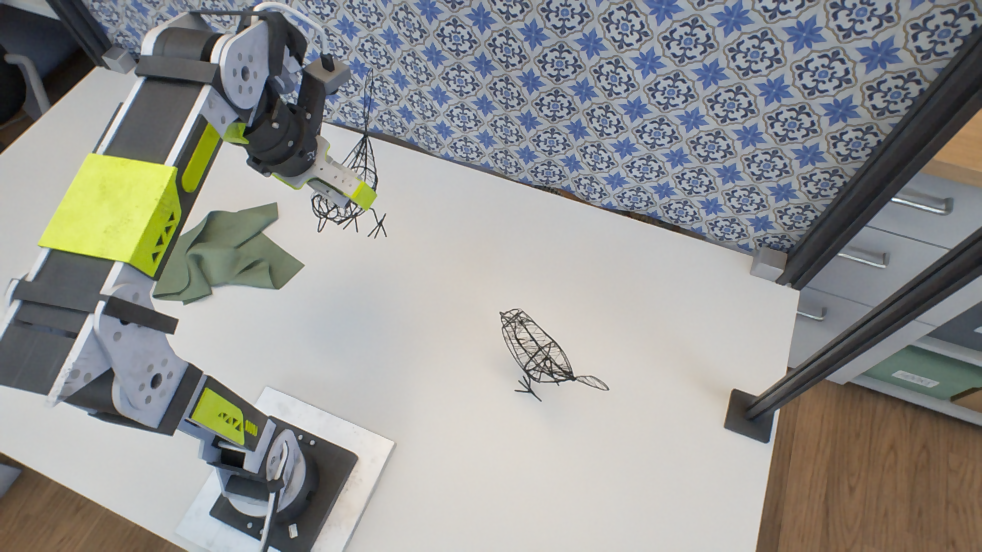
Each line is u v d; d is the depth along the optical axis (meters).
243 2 0.918
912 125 0.596
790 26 0.611
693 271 0.910
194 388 0.457
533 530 0.727
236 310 0.894
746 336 0.853
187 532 0.722
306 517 0.714
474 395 0.817
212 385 0.479
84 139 1.085
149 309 0.383
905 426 1.519
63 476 0.774
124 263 0.362
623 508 0.737
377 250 0.944
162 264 0.392
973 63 0.520
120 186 0.382
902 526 1.399
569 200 0.986
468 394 0.818
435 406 0.810
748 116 0.724
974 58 0.517
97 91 1.150
